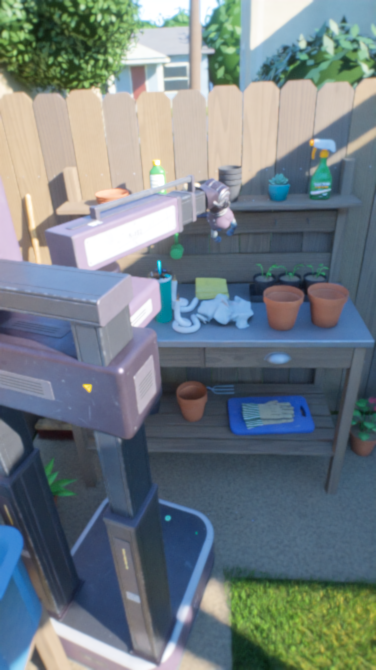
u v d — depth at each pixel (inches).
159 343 63.90
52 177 74.69
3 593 36.10
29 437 43.64
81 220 38.04
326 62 79.53
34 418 95.38
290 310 62.08
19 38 280.49
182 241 79.15
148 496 39.10
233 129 68.82
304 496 79.73
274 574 67.60
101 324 26.62
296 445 76.68
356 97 65.38
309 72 79.30
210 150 70.69
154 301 41.15
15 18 267.39
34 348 30.81
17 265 31.41
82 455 78.89
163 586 47.03
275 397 86.53
